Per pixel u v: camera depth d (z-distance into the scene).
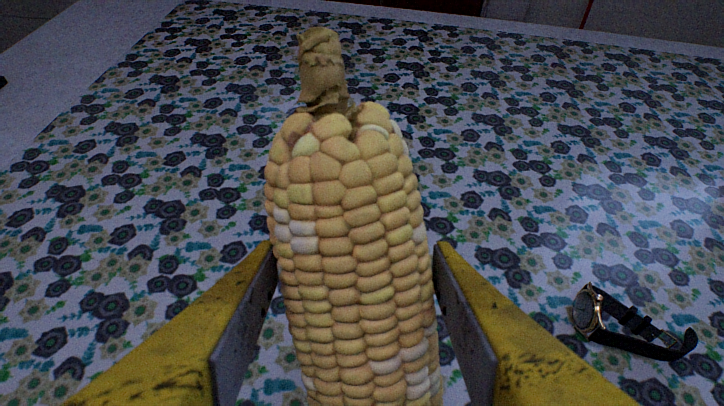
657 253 0.420
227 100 0.565
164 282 0.375
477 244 0.419
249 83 0.594
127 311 0.355
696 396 0.325
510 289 0.385
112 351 0.331
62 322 0.345
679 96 0.621
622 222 0.446
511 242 0.422
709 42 0.917
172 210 0.432
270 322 0.354
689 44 0.744
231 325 0.091
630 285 0.393
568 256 0.413
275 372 0.326
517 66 0.657
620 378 0.333
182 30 0.693
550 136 0.541
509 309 0.098
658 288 0.392
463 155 0.508
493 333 0.088
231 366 0.090
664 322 0.368
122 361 0.077
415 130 0.537
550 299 0.380
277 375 0.325
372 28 0.723
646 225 0.444
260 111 0.551
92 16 0.721
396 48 0.679
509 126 0.551
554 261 0.408
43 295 0.361
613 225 0.443
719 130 0.567
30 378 0.313
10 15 1.085
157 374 0.073
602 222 0.445
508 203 0.458
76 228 0.411
